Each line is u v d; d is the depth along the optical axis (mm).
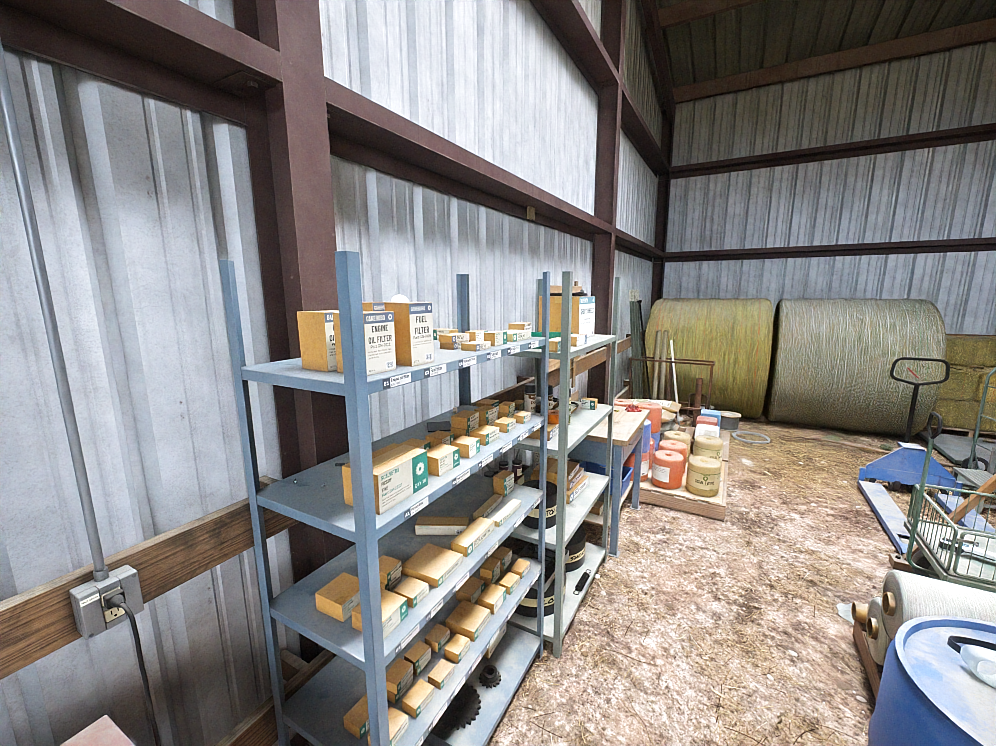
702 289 7407
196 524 1116
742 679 2021
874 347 4916
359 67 1717
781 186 6638
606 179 4384
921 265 6014
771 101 6521
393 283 1950
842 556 2951
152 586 1036
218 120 1271
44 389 986
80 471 881
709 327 5790
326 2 1533
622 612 2447
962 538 2103
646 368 5581
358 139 1665
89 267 1040
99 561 922
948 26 5444
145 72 1091
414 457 1179
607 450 2774
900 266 6122
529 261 3186
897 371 4806
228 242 1335
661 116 7186
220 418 1335
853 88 6057
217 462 1338
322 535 1477
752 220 6890
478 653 1552
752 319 5615
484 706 1792
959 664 1081
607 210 4430
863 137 6086
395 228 1935
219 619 1392
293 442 1557
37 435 981
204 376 1282
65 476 1029
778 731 1782
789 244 6707
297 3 1226
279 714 1334
